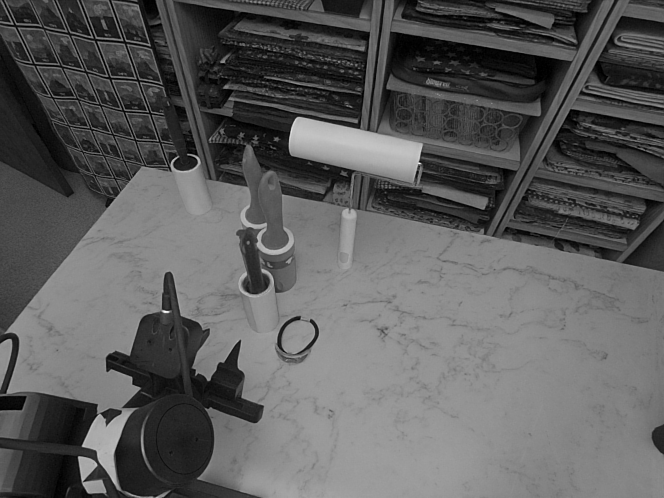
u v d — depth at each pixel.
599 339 0.633
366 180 1.259
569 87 0.921
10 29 1.119
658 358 0.617
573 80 0.905
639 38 0.823
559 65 0.947
